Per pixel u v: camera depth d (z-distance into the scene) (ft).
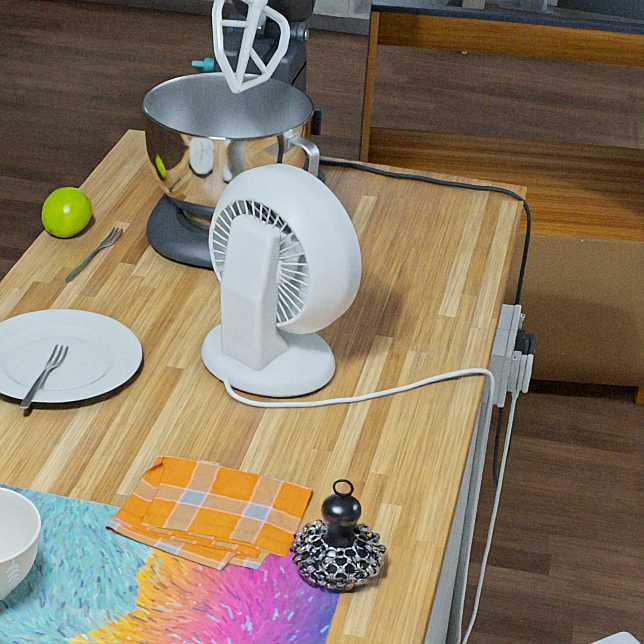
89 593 4.490
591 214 10.580
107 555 4.651
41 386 5.425
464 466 5.249
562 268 10.390
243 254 5.299
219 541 4.716
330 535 4.580
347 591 4.581
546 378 10.893
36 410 5.318
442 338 5.922
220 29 5.904
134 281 6.167
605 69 17.133
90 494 4.919
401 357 5.781
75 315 5.799
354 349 5.811
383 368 5.705
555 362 10.814
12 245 12.552
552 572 9.278
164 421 5.312
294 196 5.220
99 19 17.563
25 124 14.760
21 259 6.273
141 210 6.731
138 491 4.895
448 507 4.979
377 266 6.405
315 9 17.315
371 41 9.560
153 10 17.936
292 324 5.398
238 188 5.354
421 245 6.598
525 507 9.847
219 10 5.902
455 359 5.792
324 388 5.560
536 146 11.566
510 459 10.311
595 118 15.794
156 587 4.536
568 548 9.495
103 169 7.083
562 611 8.961
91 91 15.590
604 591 9.142
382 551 4.657
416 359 5.775
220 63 5.933
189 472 4.999
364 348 5.822
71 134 14.602
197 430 5.277
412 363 5.748
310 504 4.950
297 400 5.480
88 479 4.988
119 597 4.484
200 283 6.185
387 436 5.316
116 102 15.363
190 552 4.673
